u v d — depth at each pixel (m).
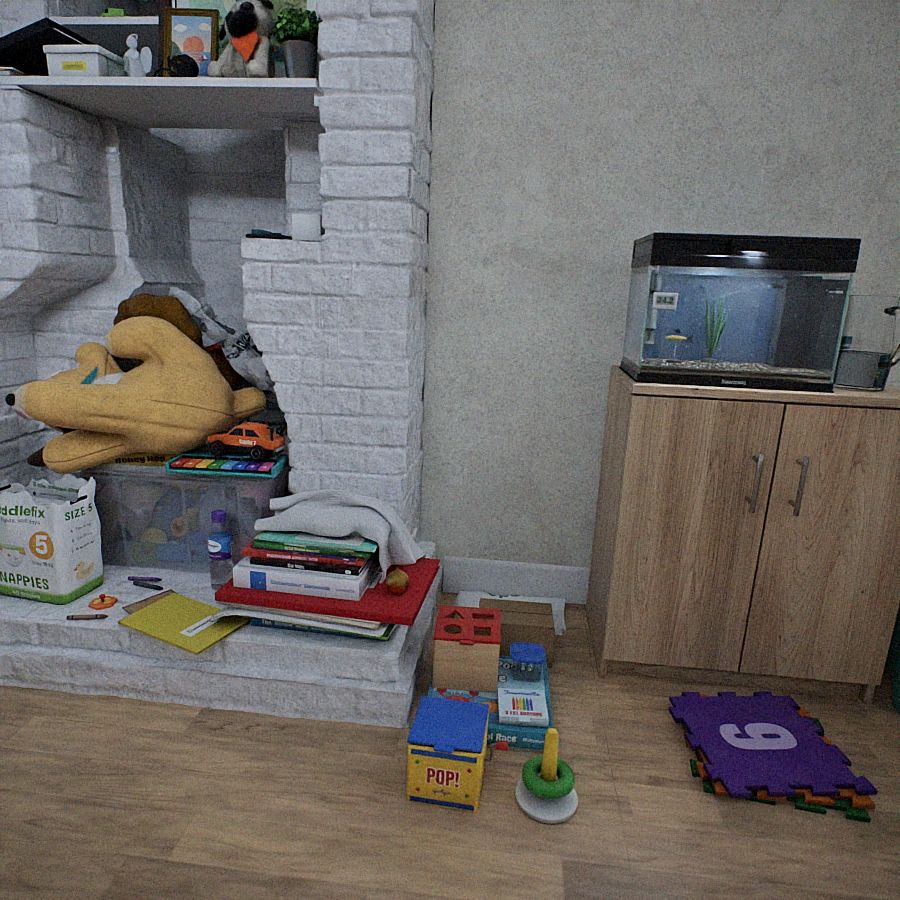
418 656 1.556
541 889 1.058
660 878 1.086
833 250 1.344
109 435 1.630
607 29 1.624
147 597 1.610
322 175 1.503
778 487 1.449
